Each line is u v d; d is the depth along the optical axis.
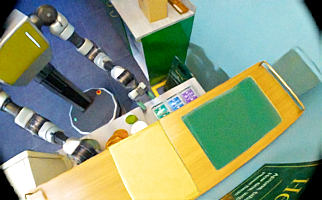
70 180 0.353
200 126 0.389
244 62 1.014
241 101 0.412
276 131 0.383
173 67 1.477
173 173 0.353
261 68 0.460
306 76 0.655
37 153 0.577
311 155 0.190
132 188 0.342
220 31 1.075
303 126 0.323
